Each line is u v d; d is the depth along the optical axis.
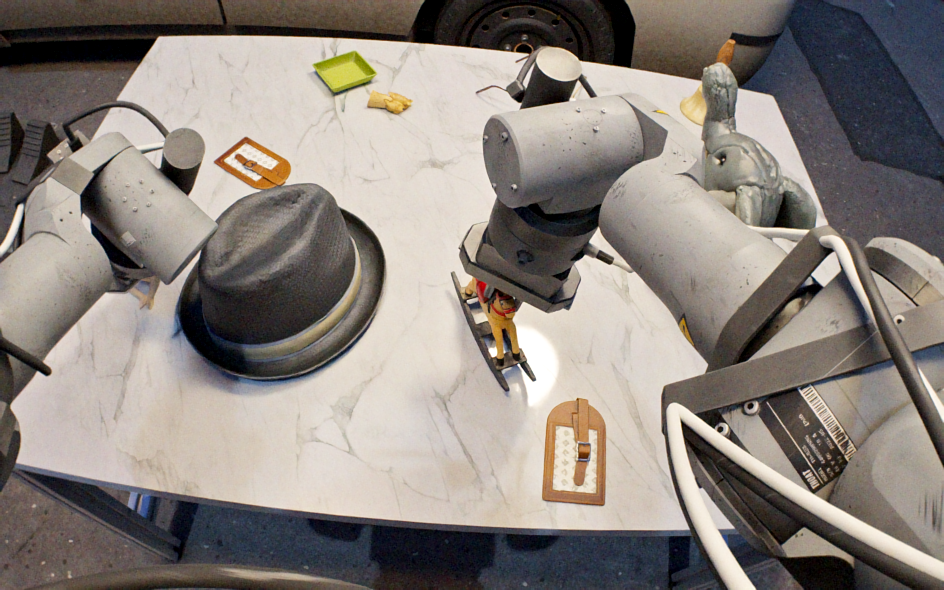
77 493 0.800
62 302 0.328
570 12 1.760
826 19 2.998
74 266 0.339
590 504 0.621
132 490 0.595
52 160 0.485
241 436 0.624
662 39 1.772
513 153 0.379
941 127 2.546
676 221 0.313
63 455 0.581
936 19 3.454
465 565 1.263
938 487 0.153
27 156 1.733
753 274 0.273
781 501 0.171
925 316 0.184
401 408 0.664
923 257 0.194
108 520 0.878
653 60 1.862
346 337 0.702
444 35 1.835
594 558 1.296
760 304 0.258
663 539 1.331
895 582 0.151
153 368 0.654
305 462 0.618
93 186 0.394
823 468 0.200
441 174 0.868
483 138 0.413
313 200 0.676
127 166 0.405
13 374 0.287
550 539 1.313
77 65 2.106
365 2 1.741
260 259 0.623
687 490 0.167
